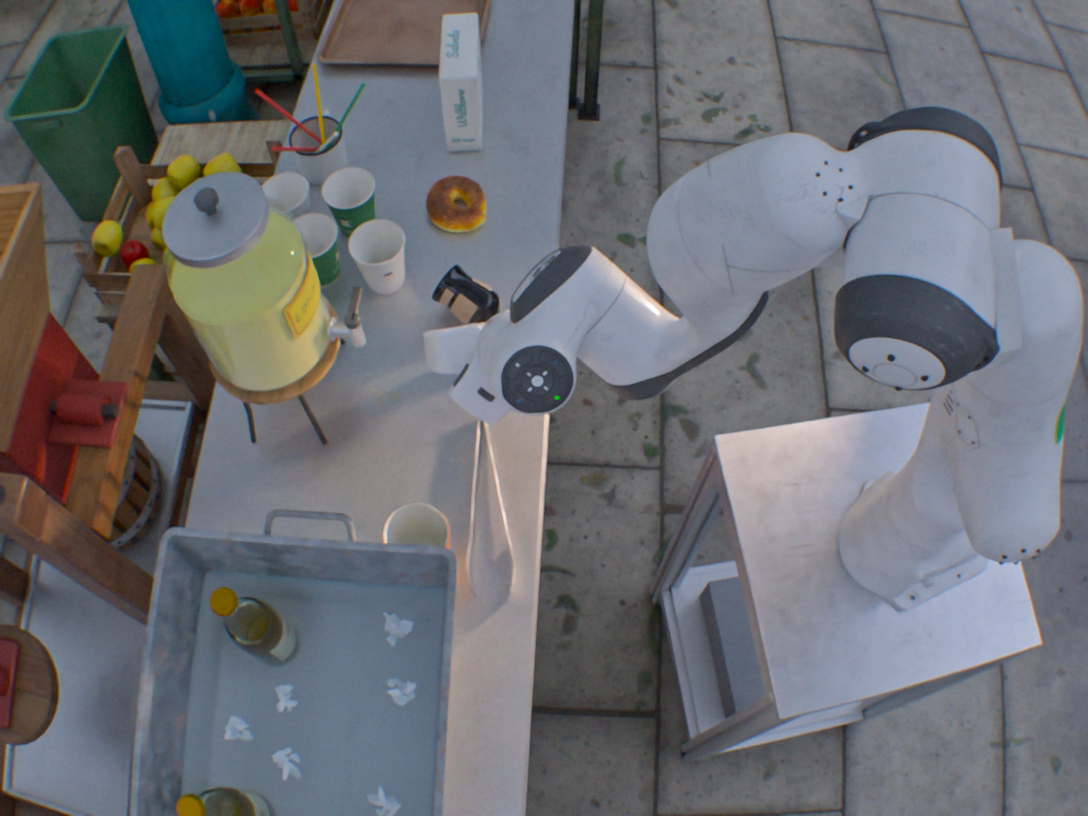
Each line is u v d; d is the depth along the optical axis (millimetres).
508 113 1439
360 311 1256
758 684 1552
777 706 1016
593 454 2034
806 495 1142
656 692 1787
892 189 556
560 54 1511
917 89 2638
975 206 538
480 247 1309
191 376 1435
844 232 584
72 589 1351
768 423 2075
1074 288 554
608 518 1964
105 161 2095
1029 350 569
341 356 1222
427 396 1195
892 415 1197
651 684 1795
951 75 2687
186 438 1489
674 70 2624
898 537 973
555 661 1816
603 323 862
